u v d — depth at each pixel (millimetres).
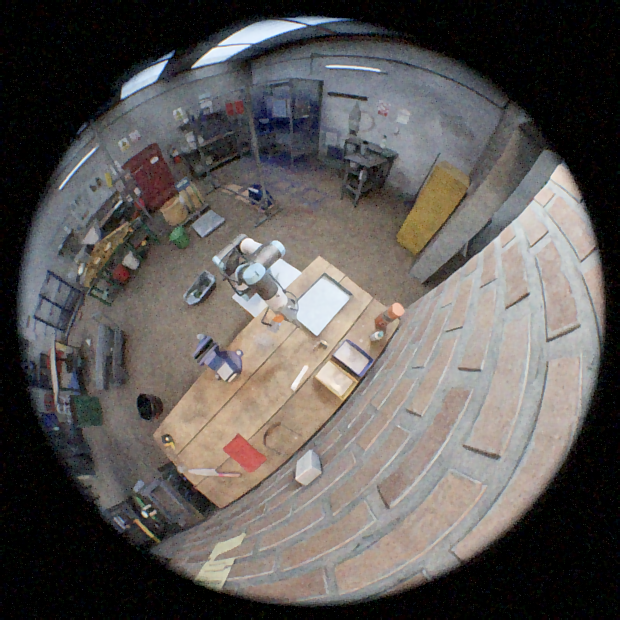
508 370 132
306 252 2070
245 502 437
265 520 250
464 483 76
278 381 756
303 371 775
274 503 330
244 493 553
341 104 1625
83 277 974
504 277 232
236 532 214
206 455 589
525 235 167
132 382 1378
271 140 3141
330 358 801
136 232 2317
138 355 1515
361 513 146
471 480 71
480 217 849
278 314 563
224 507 476
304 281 935
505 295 211
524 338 124
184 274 1930
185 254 2047
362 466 274
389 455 243
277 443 651
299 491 338
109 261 1359
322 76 1095
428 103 803
